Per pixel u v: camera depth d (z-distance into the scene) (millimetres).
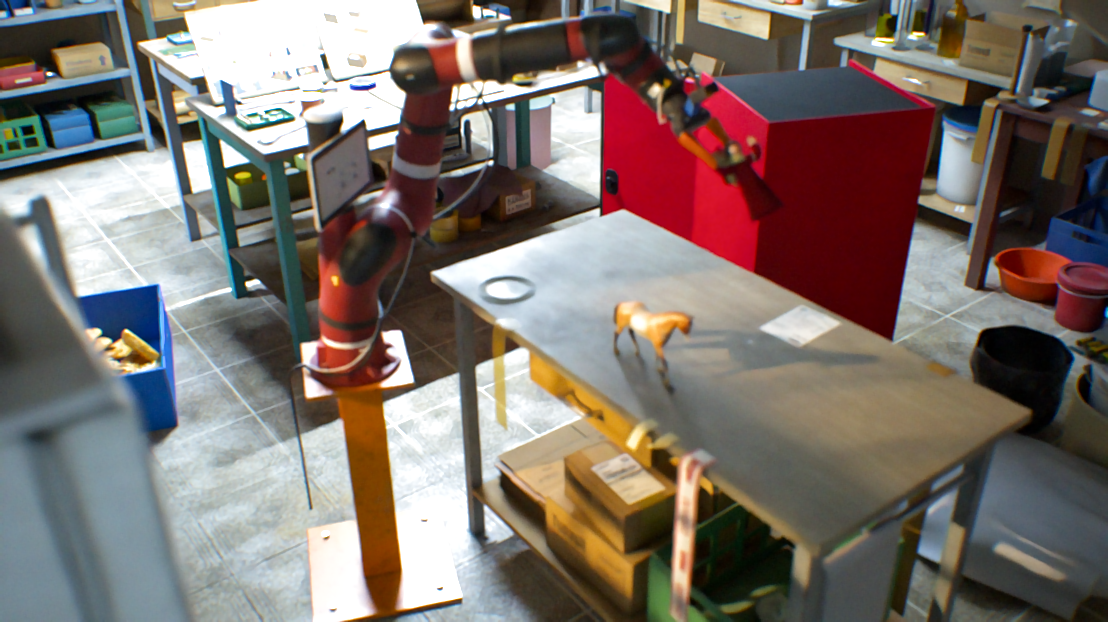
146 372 3095
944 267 4121
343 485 2955
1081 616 2487
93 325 3580
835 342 2097
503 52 1890
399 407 3298
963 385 1953
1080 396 2801
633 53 1911
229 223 3800
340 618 2490
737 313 2207
